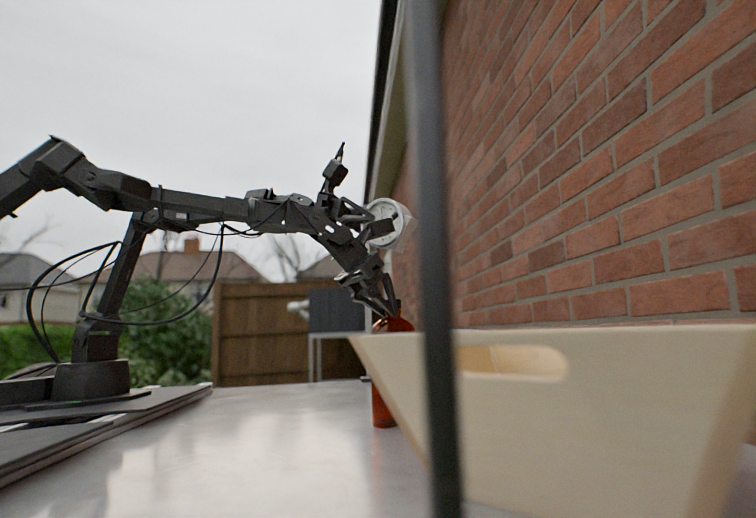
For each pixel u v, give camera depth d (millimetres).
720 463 269
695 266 702
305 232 717
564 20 1095
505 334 324
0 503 492
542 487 346
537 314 1272
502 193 1524
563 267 1113
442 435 193
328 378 6749
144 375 4120
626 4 867
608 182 918
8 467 544
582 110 1013
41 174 567
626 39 862
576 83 1041
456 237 2175
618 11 889
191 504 418
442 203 208
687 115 715
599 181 954
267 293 6799
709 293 675
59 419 838
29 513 447
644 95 809
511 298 1463
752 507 399
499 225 1559
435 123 212
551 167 1165
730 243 641
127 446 667
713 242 667
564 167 1098
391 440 625
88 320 942
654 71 786
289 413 879
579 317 1045
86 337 929
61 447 627
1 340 5495
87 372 910
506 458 358
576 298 1056
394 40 2788
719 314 662
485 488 380
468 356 568
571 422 315
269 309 6811
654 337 267
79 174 563
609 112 910
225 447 629
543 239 1225
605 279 936
